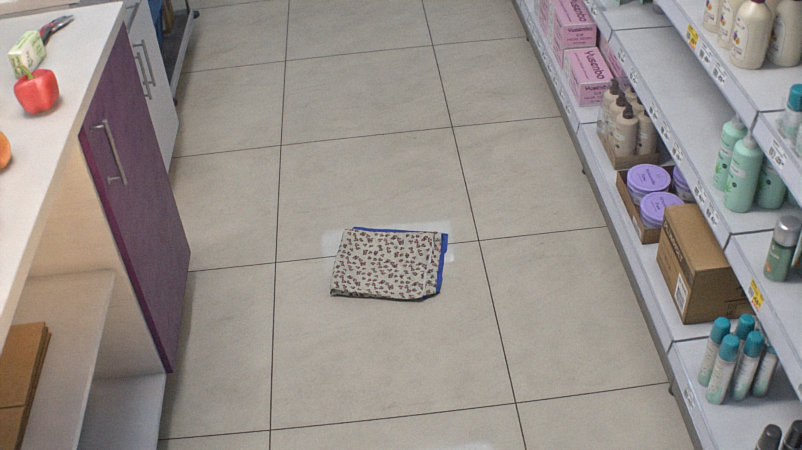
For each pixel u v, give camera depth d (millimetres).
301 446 1975
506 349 2166
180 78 3341
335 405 2063
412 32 3499
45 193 1325
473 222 2554
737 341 1643
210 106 3159
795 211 1739
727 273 1834
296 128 3003
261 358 2193
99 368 1987
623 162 2381
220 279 2431
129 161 1856
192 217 2657
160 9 3138
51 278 1771
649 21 2415
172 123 2796
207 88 3264
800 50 1603
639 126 2333
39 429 1461
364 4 3732
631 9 2478
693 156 1906
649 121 2305
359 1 3760
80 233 1716
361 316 2287
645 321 2183
